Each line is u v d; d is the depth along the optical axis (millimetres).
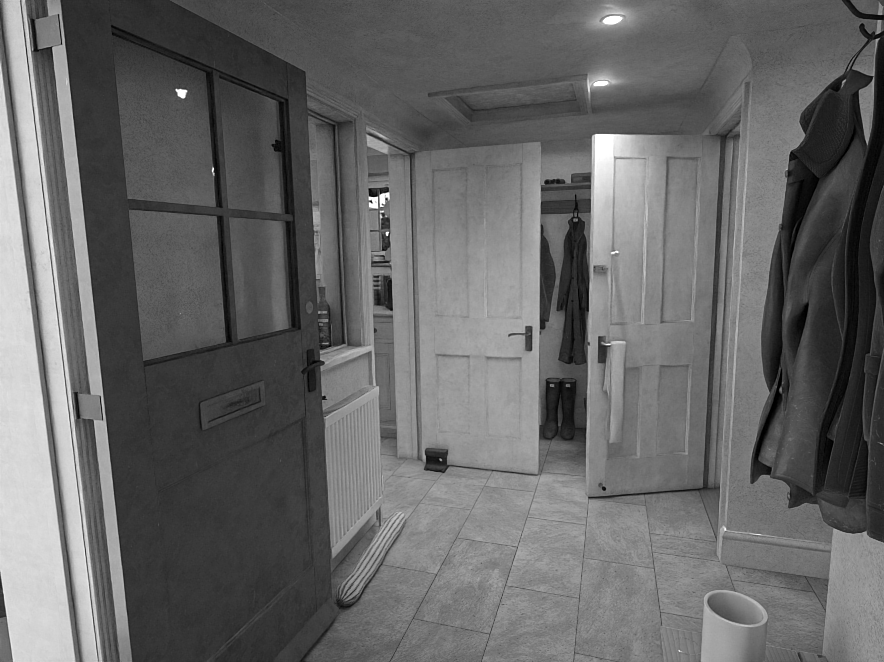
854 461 832
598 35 1957
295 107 1732
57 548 1243
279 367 1696
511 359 3224
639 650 1831
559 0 1677
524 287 3131
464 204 3185
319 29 1859
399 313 3453
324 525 1971
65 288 1162
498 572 2292
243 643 1578
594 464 2931
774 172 2080
